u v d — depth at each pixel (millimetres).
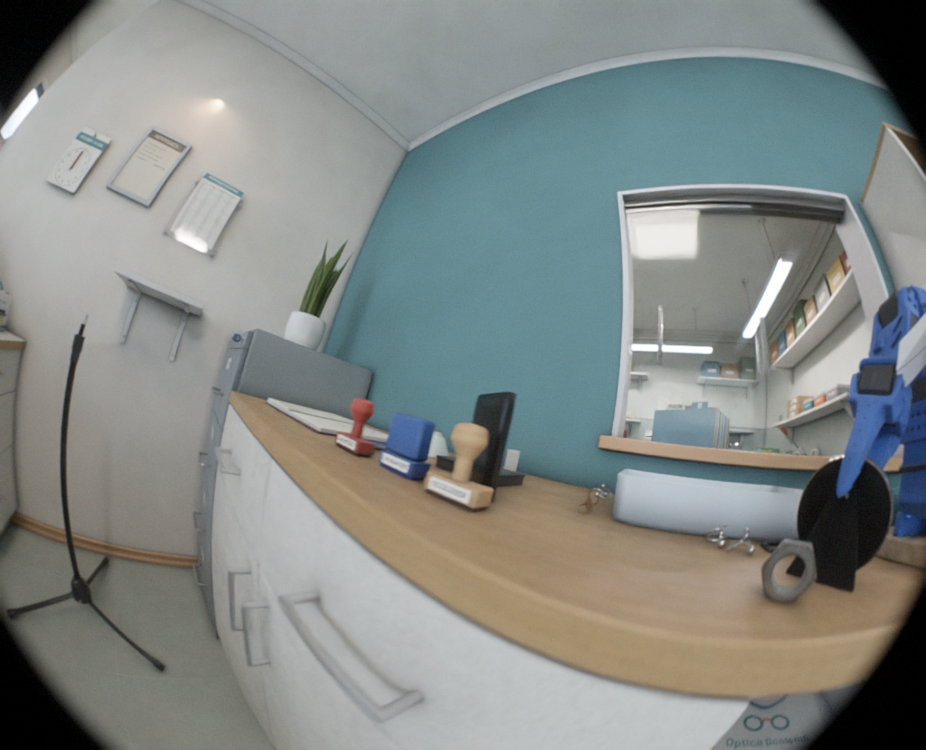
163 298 669
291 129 986
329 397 855
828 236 655
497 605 104
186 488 794
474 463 298
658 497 218
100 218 423
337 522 199
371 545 162
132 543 542
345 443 352
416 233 1107
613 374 512
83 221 360
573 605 88
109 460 532
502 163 919
